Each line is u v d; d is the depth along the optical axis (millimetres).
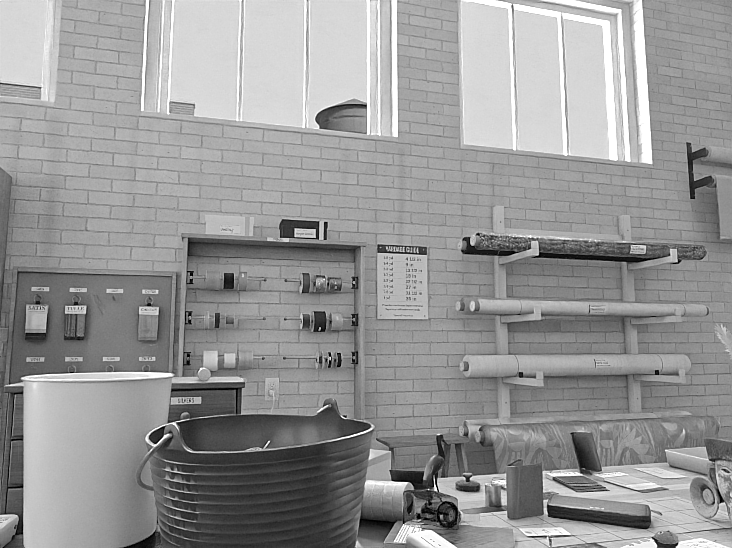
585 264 3562
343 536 767
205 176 2983
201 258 2928
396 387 3131
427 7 3471
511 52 3852
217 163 3009
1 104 2757
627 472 1591
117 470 889
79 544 860
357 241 3170
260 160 3074
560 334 3454
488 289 3357
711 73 4042
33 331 2634
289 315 3017
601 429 3029
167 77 3181
